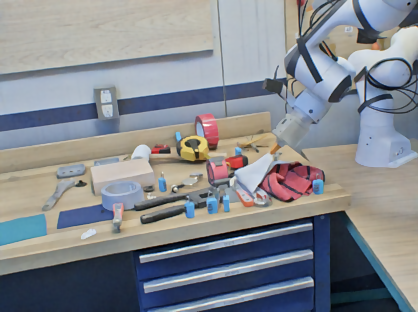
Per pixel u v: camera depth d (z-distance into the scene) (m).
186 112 1.882
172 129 1.860
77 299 2.007
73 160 1.808
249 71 1.892
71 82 1.754
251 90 1.916
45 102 1.753
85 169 1.730
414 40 1.670
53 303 1.988
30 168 1.783
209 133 1.763
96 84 1.776
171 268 1.339
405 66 1.588
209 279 1.348
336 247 2.226
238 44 1.851
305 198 1.370
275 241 1.389
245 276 1.400
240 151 1.684
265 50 1.882
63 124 1.790
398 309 2.280
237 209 1.341
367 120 1.730
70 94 1.765
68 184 1.575
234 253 1.370
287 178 1.421
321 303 1.509
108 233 1.272
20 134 1.766
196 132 1.863
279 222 1.388
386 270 1.167
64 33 1.680
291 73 1.310
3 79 1.699
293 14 1.849
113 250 1.255
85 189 1.560
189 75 1.843
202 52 1.829
